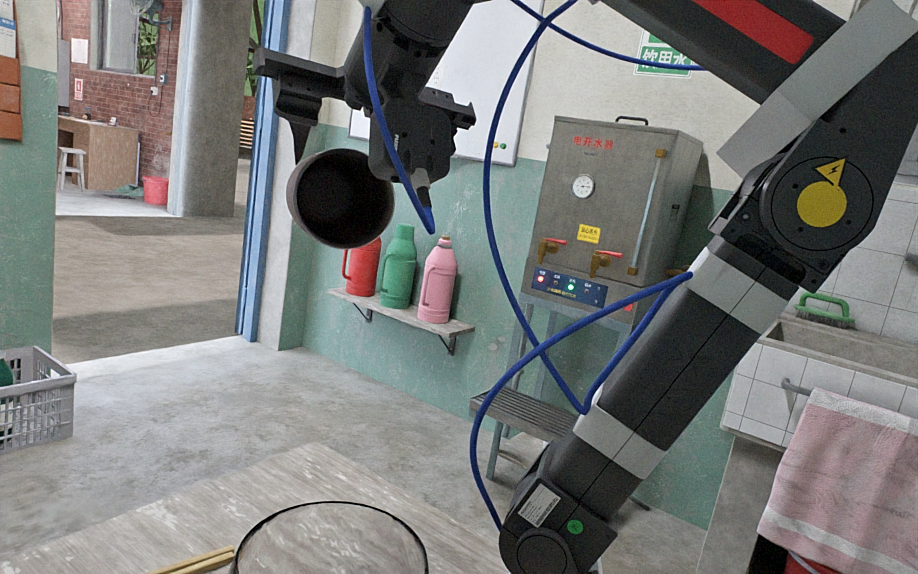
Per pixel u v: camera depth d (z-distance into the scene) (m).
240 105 6.536
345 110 2.828
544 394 2.363
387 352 2.806
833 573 1.471
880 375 1.326
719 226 0.354
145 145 7.263
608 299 1.838
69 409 1.919
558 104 2.235
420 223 2.638
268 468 0.654
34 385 1.812
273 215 2.942
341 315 2.954
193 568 0.481
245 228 3.017
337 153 0.473
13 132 1.868
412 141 0.374
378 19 0.379
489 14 2.352
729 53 0.320
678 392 0.353
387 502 0.629
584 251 1.869
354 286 2.671
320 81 0.422
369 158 0.382
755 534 1.535
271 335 3.023
